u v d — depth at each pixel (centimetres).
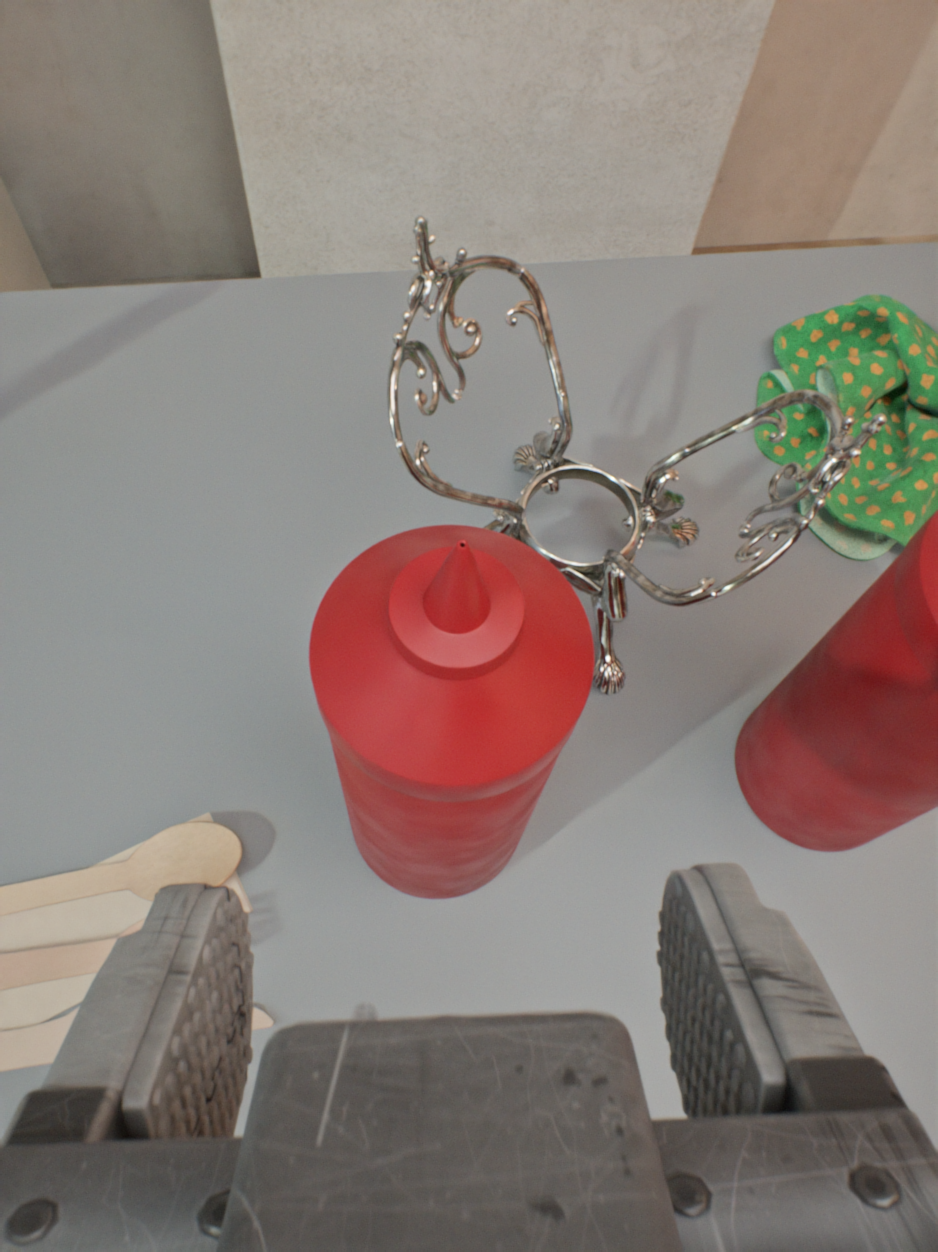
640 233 118.2
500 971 40.4
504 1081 7.5
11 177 131.2
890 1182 8.9
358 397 52.9
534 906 41.6
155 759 43.5
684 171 110.6
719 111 104.0
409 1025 8.1
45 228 139.3
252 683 45.4
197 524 48.9
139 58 118.7
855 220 158.2
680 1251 6.3
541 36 93.8
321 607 26.7
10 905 40.0
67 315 54.3
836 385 49.8
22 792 42.6
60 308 54.5
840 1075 10.8
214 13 88.1
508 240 116.5
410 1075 7.6
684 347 55.7
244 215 141.8
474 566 22.1
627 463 51.9
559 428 44.2
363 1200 6.6
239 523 49.1
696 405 53.9
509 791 27.1
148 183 134.8
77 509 48.9
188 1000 12.7
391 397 36.4
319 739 44.3
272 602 47.2
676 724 45.6
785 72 132.0
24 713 44.1
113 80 120.8
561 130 103.6
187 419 51.7
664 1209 6.5
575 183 110.2
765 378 54.7
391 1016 39.4
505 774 25.0
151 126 127.1
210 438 51.2
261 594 47.4
